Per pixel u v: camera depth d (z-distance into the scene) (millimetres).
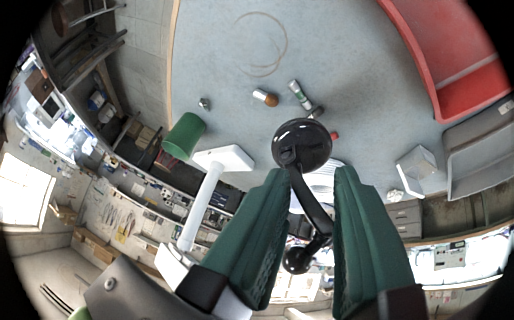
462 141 90
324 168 315
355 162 313
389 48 101
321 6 96
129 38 707
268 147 376
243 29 146
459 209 648
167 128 2001
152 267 1831
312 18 113
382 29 86
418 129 166
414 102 136
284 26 132
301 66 175
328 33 122
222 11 125
